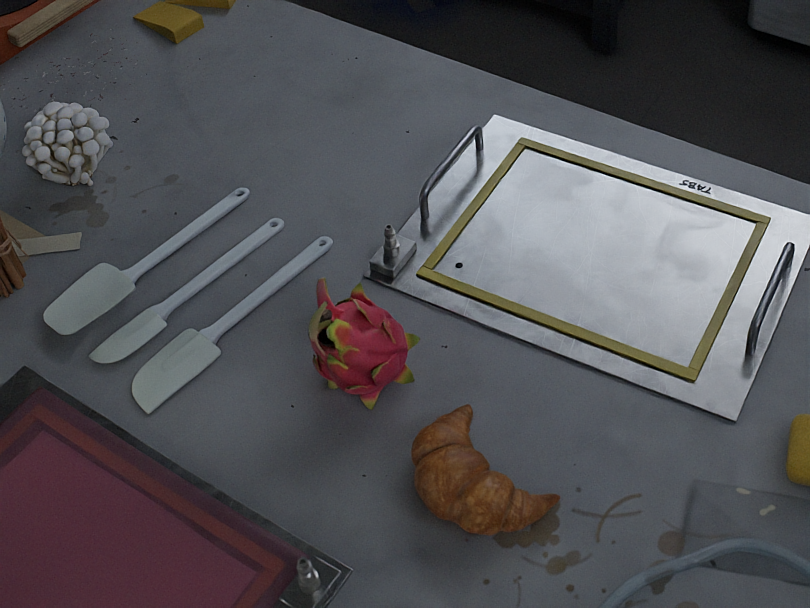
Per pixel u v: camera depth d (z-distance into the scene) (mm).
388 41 1442
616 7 2841
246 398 995
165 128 1302
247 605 827
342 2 3096
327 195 1212
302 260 1125
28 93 1354
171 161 1255
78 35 1454
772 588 848
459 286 1098
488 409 989
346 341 931
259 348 1042
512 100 1344
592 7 2854
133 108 1331
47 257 1132
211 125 1306
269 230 1159
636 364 1024
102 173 1237
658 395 1001
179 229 1168
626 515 903
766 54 2897
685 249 1142
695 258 1132
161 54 1420
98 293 1077
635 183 1222
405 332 1060
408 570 862
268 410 985
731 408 984
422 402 995
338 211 1192
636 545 880
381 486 924
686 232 1161
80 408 976
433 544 881
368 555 872
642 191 1211
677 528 892
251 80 1376
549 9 3065
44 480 909
